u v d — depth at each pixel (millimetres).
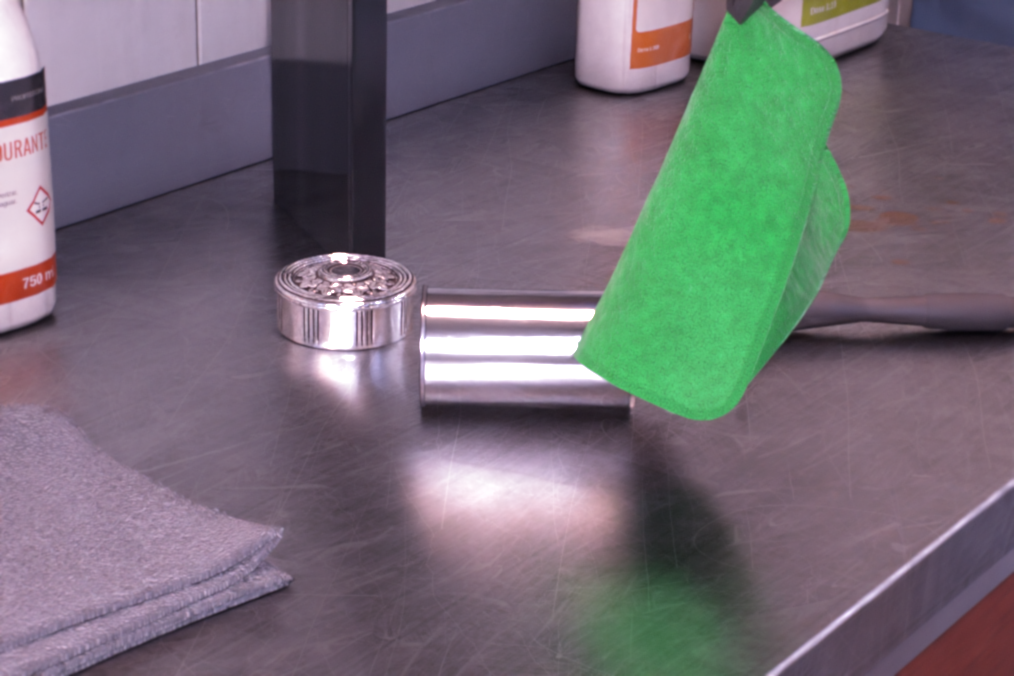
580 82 1569
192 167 1331
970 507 949
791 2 1591
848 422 1030
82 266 1198
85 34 1358
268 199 1315
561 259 1230
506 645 828
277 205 1305
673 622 848
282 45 1257
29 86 1069
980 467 988
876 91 1582
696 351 918
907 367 1096
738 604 863
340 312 1087
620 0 1523
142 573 844
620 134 1462
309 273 1117
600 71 1550
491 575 880
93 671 802
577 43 1563
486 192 1338
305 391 1047
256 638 828
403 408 1031
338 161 1189
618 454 990
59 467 932
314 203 1239
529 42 1589
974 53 1694
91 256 1214
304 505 933
